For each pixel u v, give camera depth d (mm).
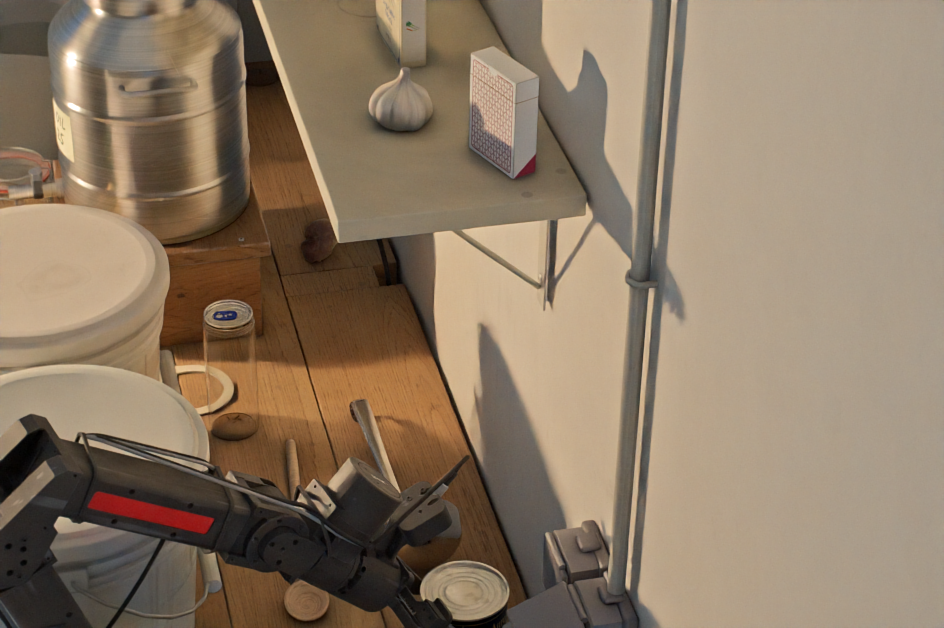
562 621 1807
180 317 2536
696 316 1549
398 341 2574
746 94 1388
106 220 2277
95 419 1986
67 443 1717
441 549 2190
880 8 1163
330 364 2532
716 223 1479
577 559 1862
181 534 1776
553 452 2035
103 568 1875
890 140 1171
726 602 1560
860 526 1283
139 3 2351
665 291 1616
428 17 2049
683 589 1664
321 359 2540
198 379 2502
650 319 1664
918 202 1144
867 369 1242
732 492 1515
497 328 2213
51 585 1734
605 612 1805
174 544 1937
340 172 1801
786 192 1338
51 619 1752
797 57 1292
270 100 3073
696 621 1640
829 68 1244
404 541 1929
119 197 2448
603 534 1886
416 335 2586
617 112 1685
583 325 1868
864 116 1202
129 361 2175
